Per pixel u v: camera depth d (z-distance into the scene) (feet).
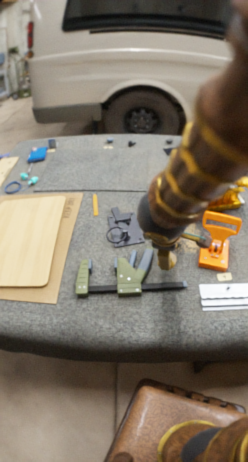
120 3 8.049
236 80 0.413
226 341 2.307
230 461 0.693
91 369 4.406
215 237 2.676
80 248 2.784
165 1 7.951
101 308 2.358
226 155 0.571
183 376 4.439
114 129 8.084
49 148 4.181
